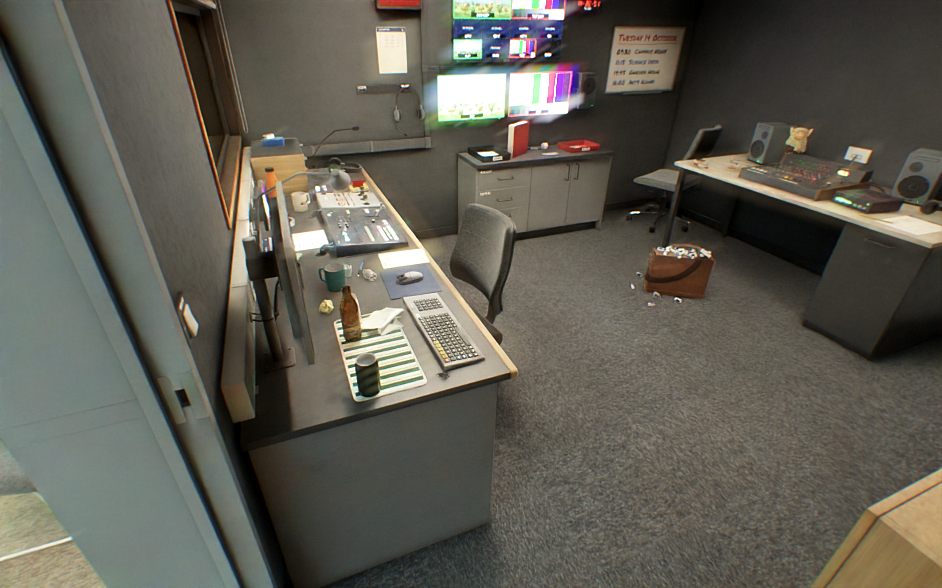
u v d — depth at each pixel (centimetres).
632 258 376.9
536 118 397.7
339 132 342.1
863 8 298.3
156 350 82.7
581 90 386.6
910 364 258.8
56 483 87.4
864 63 303.1
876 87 299.5
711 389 239.7
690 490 187.0
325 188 279.4
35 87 60.3
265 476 122.1
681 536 169.9
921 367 256.5
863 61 303.4
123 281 75.3
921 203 268.4
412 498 150.1
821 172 305.6
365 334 154.9
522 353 265.4
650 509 179.4
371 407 125.6
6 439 80.0
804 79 338.6
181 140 122.2
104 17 78.4
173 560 107.4
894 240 238.3
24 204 65.7
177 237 98.6
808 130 329.7
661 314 302.8
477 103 363.7
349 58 321.8
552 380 245.1
